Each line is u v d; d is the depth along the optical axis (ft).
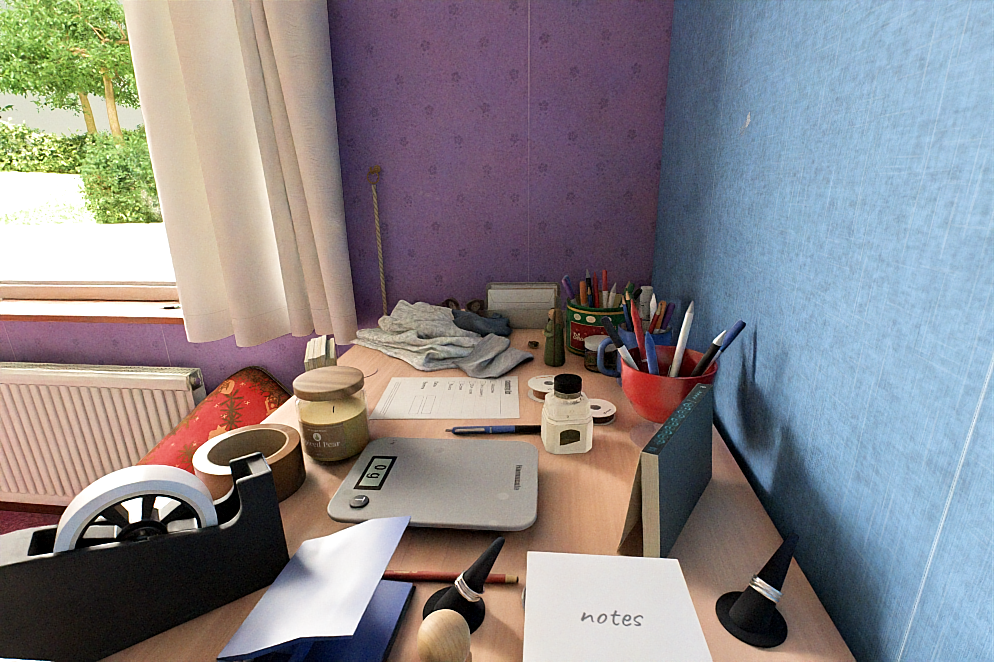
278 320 4.146
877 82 1.158
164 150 3.606
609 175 3.751
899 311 1.066
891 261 1.095
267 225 3.956
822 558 1.350
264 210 3.912
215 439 1.794
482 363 2.794
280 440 1.859
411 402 2.410
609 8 3.415
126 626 1.167
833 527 1.300
